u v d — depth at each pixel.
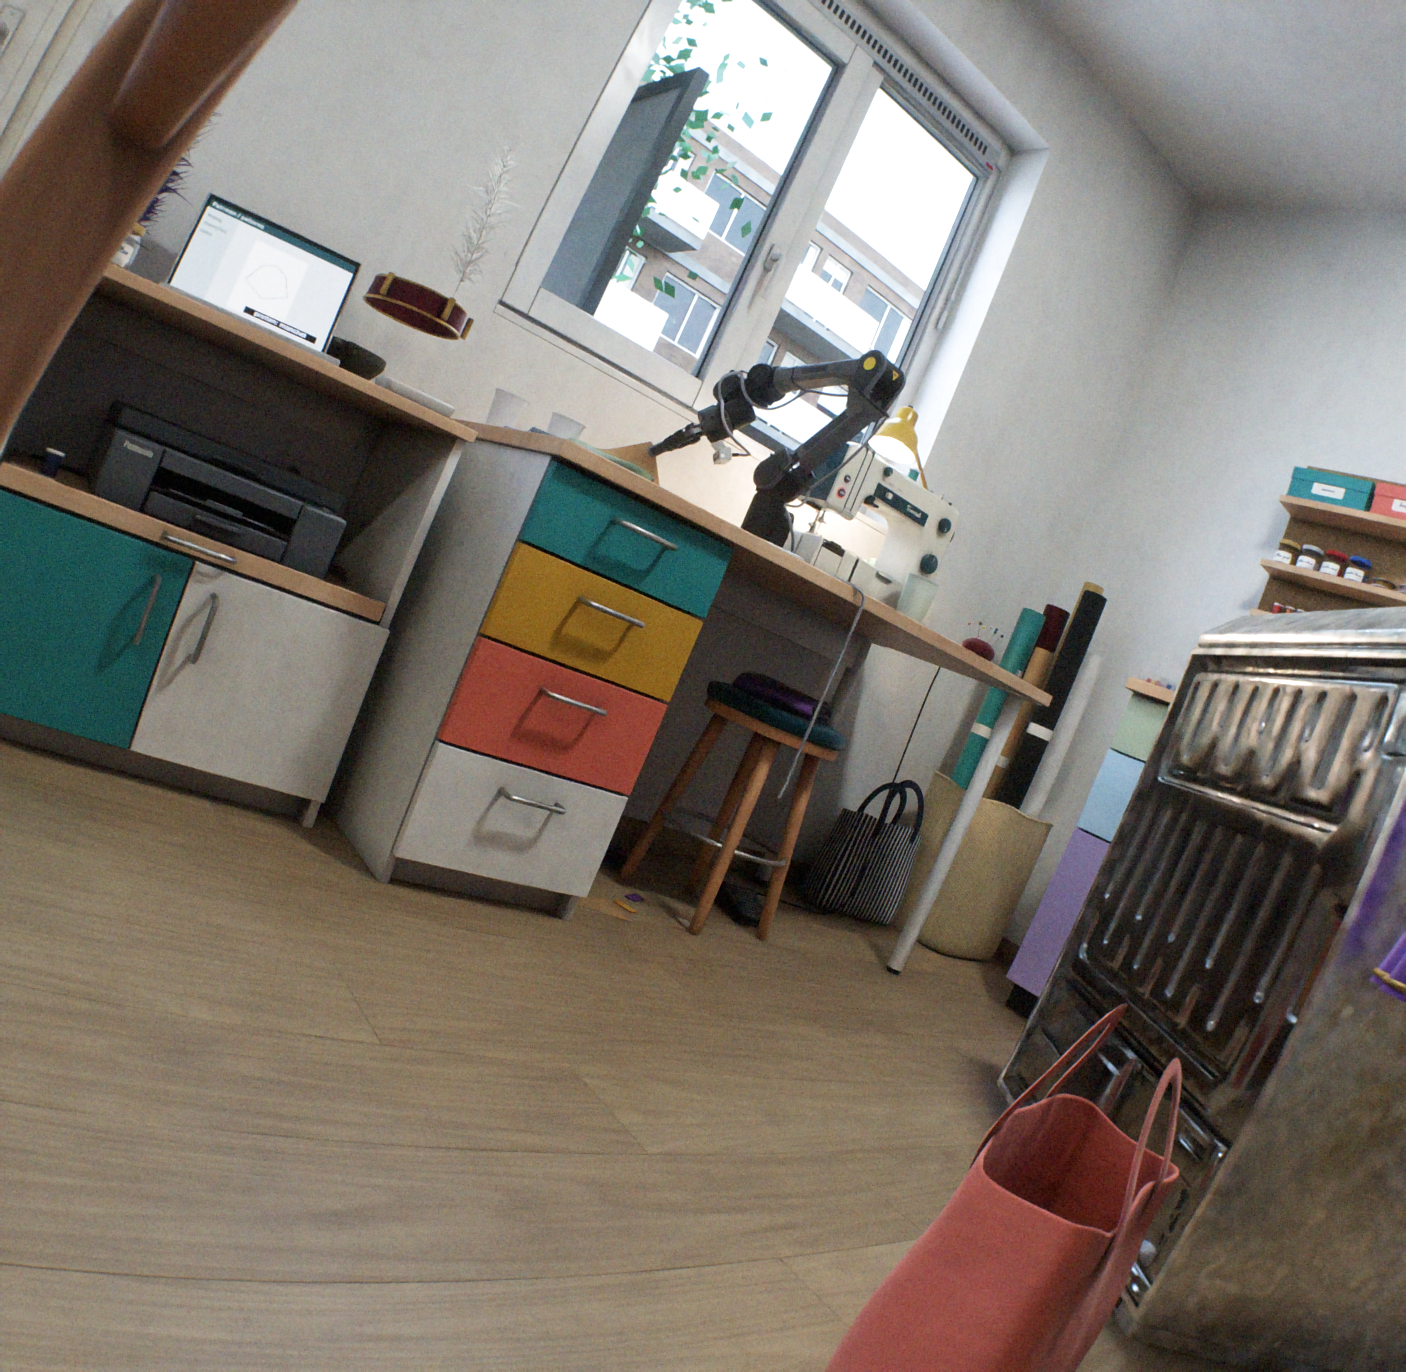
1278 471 2.898
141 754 1.577
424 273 1.996
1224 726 1.528
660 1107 1.278
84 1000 0.919
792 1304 0.940
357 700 1.708
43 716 1.420
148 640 1.486
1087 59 2.833
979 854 2.895
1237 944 1.240
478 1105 1.094
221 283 1.654
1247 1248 1.031
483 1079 1.158
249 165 1.743
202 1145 0.803
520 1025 1.348
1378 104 2.350
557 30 1.983
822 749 2.165
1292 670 1.409
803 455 1.983
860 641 2.844
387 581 1.741
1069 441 3.229
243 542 1.567
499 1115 1.092
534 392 2.204
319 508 1.667
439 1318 0.728
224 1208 0.738
